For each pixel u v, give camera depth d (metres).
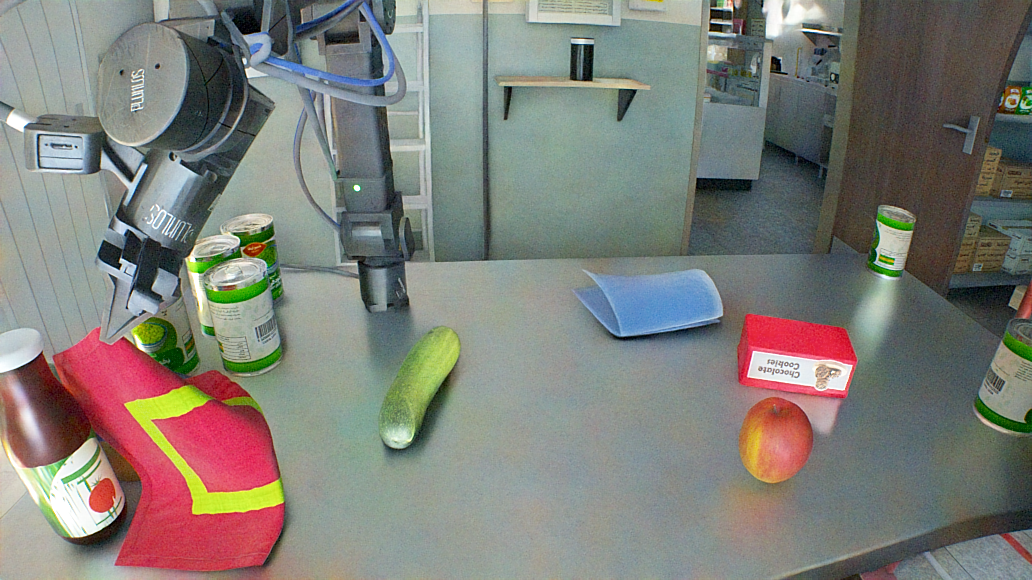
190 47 0.229
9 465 1.336
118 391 0.354
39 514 0.368
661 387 0.579
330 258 2.636
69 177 1.558
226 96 0.265
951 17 1.753
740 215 3.853
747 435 0.438
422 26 2.118
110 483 0.358
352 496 0.436
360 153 0.601
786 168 5.321
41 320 1.411
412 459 0.480
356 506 0.426
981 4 1.626
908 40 2.007
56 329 1.486
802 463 0.418
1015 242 2.619
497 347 0.649
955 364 0.592
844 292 0.785
